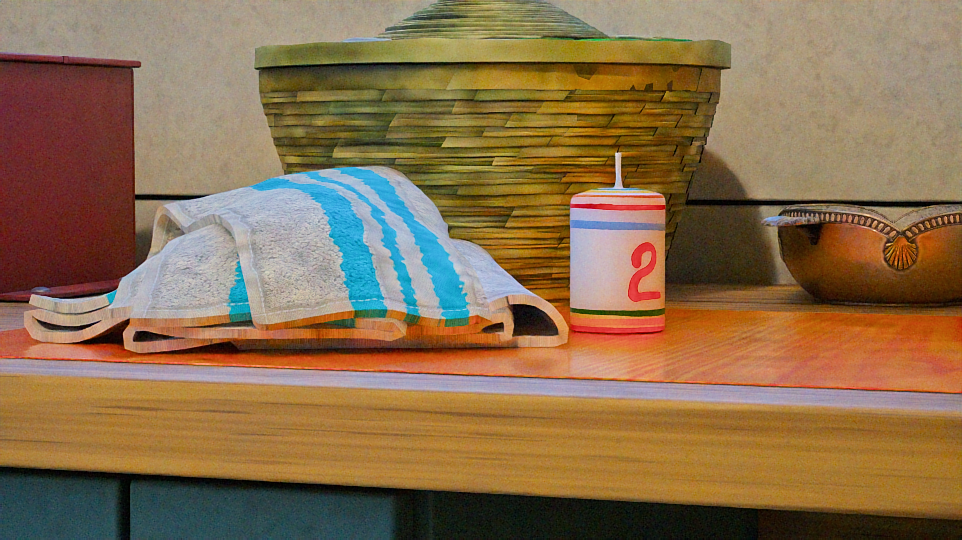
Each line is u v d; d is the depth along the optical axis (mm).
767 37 1267
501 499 859
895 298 1091
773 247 1273
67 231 1202
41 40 1424
